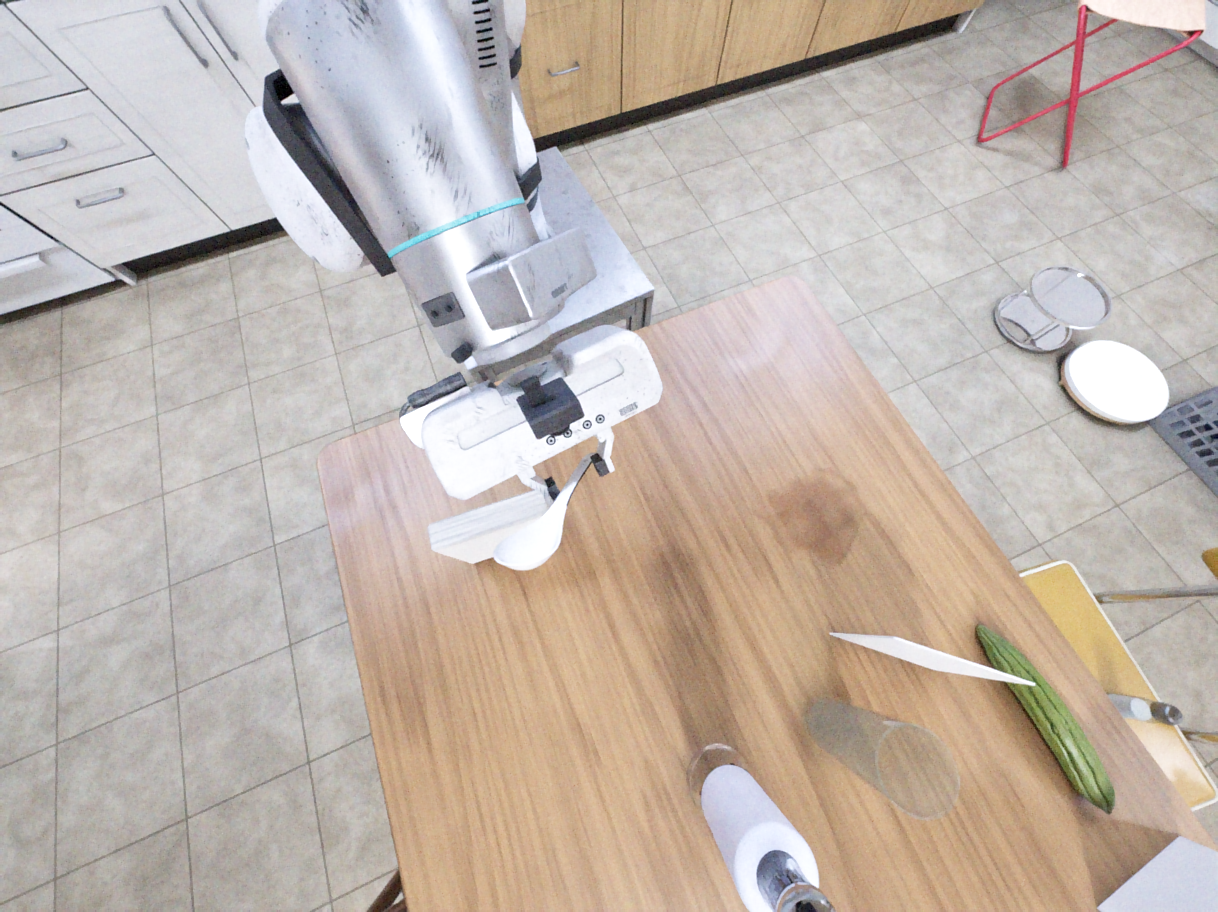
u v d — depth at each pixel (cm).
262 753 110.5
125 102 119.2
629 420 60.6
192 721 113.0
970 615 51.5
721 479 57.5
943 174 178.9
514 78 56.3
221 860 103.1
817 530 55.0
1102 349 144.0
